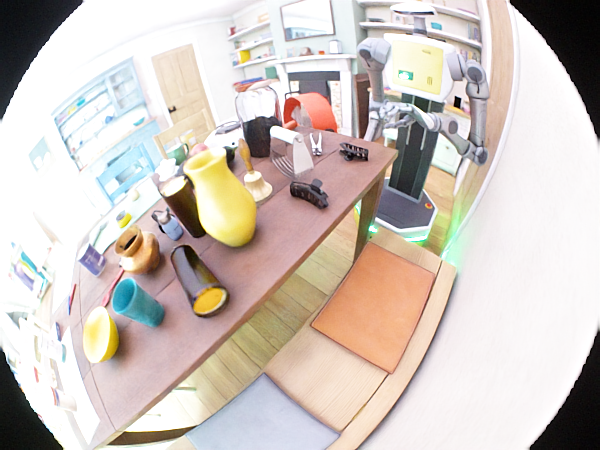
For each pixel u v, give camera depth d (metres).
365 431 0.318
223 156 0.275
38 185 0.924
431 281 0.553
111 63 1.100
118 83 1.356
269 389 0.417
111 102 1.448
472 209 0.698
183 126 0.907
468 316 0.348
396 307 0.518
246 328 0.993
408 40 0.398
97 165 1.631
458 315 0.412
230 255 0.388
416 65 0.463
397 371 0.420
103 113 1.509
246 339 0.951
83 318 0.293
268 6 1.359
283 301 1.080
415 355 0.437
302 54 1.739
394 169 1.085
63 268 0.442
